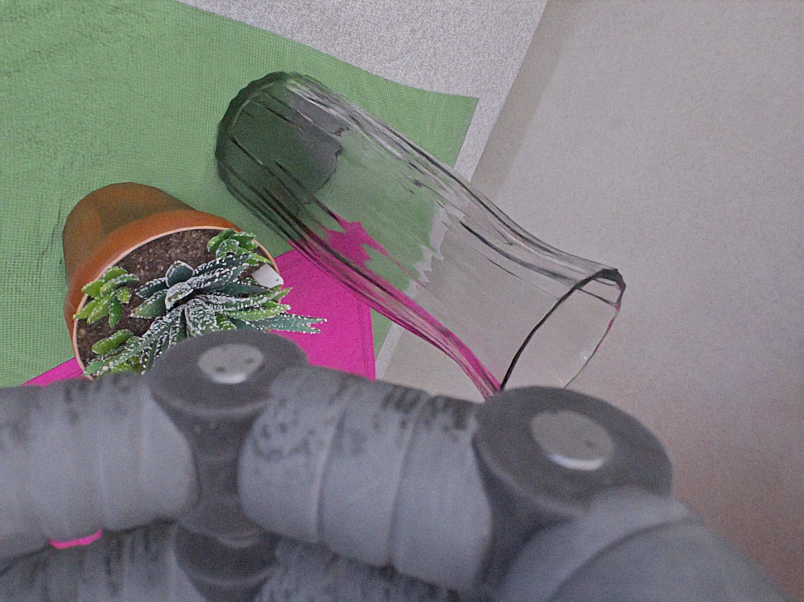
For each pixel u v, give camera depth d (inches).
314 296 15.44
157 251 8.28
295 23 10.83
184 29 9.57
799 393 15.37
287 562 2.40
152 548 2.44
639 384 18.44
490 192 22.28
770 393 15.85
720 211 16.56
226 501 2.10
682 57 17.12
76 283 8.03
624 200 18.54
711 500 17.05
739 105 16.10
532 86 20.77
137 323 8.72
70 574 2.29
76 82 8.96
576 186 19.71
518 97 21.21
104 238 8.21
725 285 16.54
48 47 8.47
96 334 8.38
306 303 15.39
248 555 2.43
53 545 2.58
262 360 2.19
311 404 1.98
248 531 2.19
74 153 9.52
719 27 16.38
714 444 16.92
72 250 9.05
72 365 11.70
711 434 16.97
